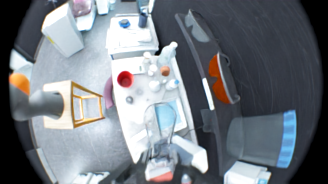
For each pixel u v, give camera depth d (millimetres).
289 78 94
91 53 1280
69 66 1048
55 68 889
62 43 743
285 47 89
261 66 181
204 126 445
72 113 408
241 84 264
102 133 1046
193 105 569
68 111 382
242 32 212
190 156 284
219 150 199
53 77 843
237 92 283
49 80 784
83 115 997
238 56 255
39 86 617
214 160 400
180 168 85
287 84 101
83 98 985
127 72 504
